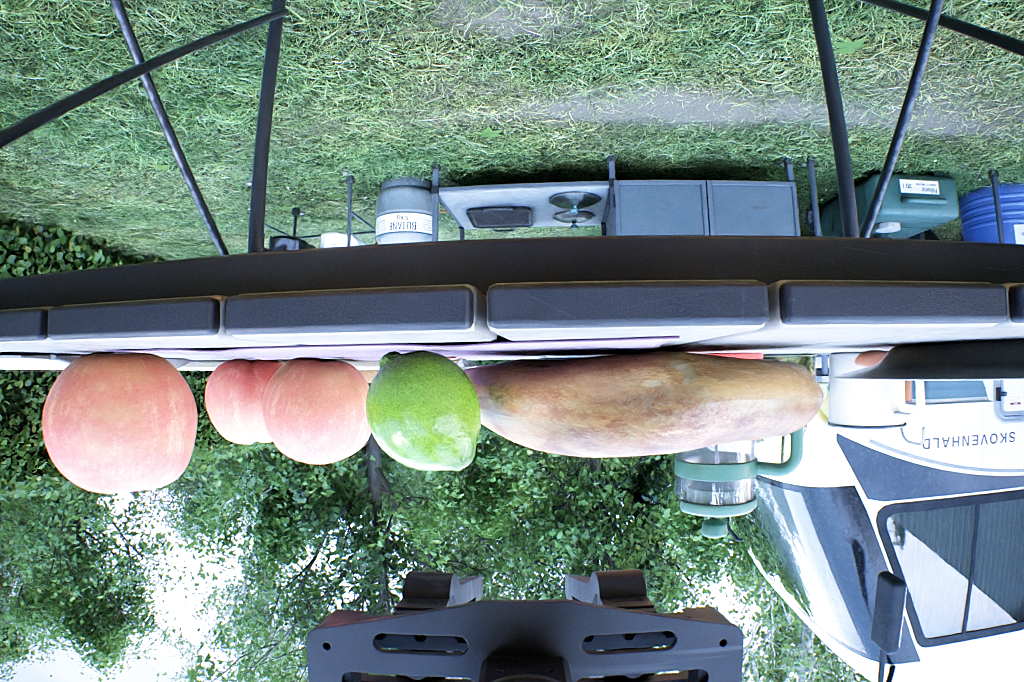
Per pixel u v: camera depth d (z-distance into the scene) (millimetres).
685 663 167
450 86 1335
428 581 213
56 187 1771
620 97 1394
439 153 1795
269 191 2096
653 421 229
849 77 1186
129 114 1268
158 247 2866
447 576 216
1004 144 1415
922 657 2233
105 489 235
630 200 1786
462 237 2361
